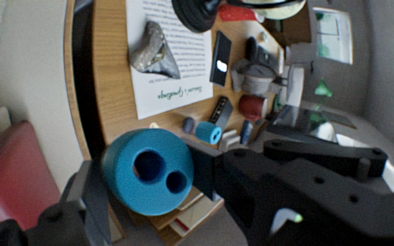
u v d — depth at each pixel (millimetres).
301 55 2121
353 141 648
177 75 263
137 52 190
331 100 1860
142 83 228
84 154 176
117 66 191
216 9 240
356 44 1065
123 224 312
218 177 52
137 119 239
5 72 69
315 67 1968
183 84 292
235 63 409
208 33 305
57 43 115
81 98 721
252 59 451
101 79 180
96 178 51
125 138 52
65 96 143
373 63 781
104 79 183
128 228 302
